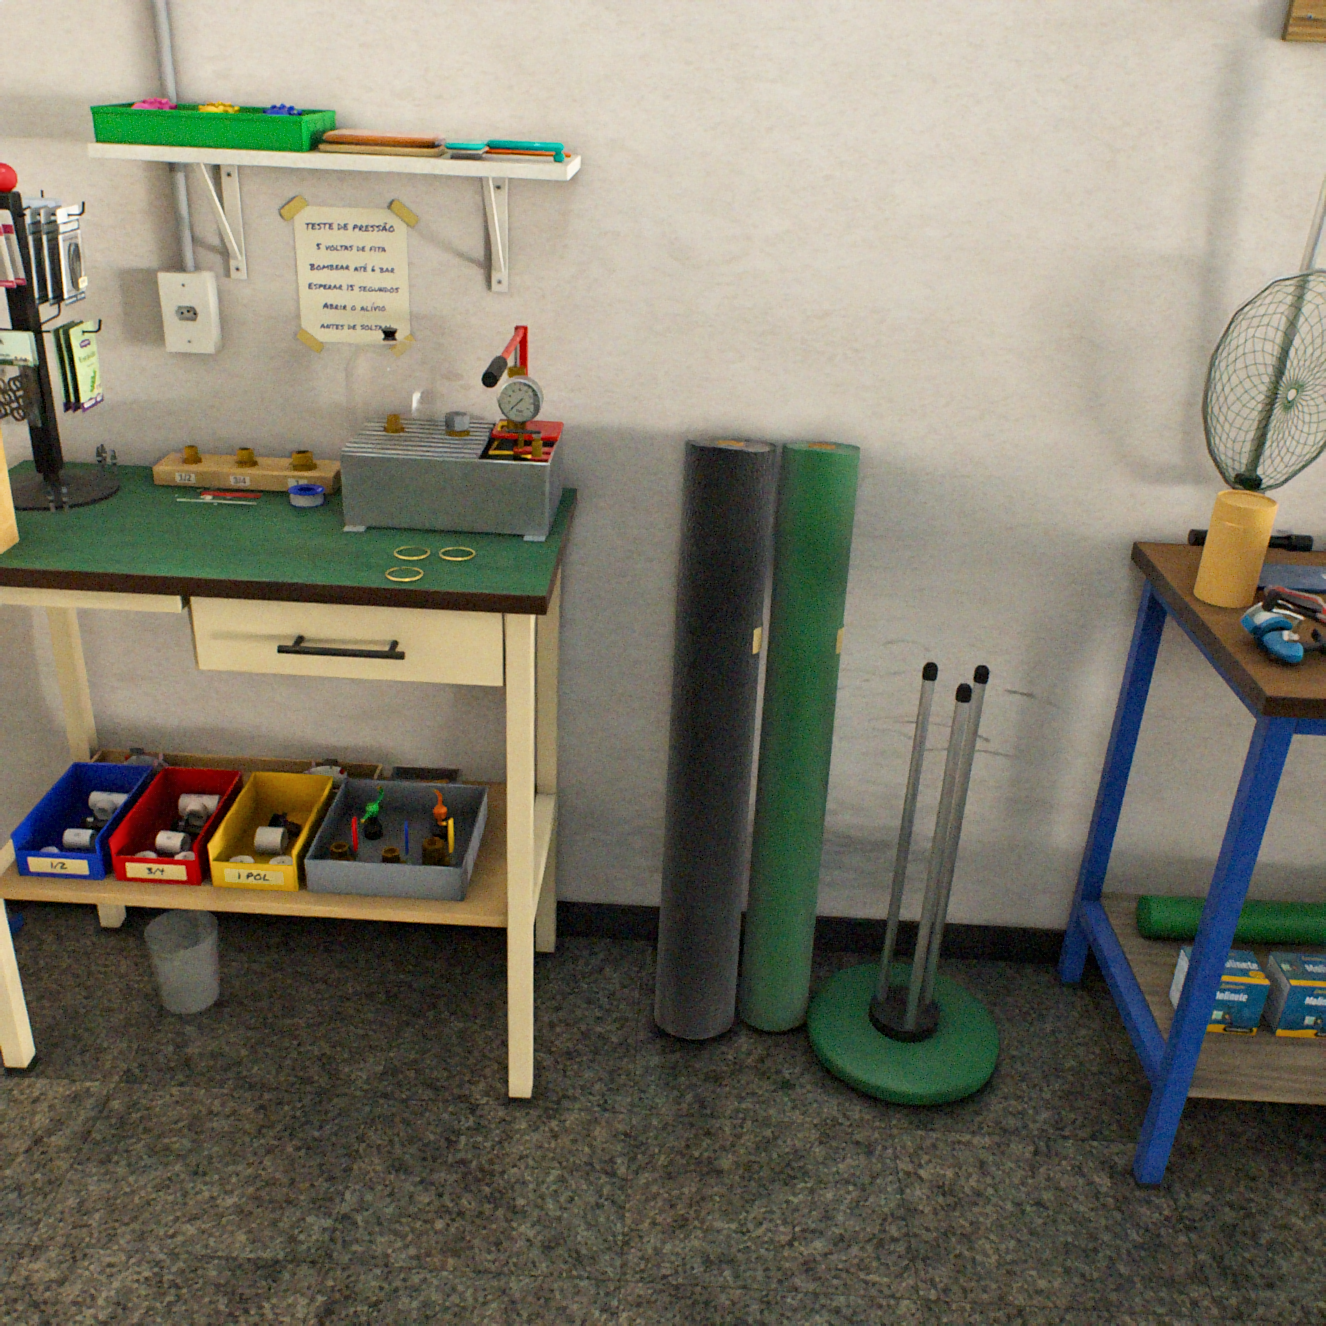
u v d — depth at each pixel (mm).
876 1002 2229
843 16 1791
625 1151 2003
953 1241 1877
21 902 2491
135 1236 1826
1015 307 1951
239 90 1862
